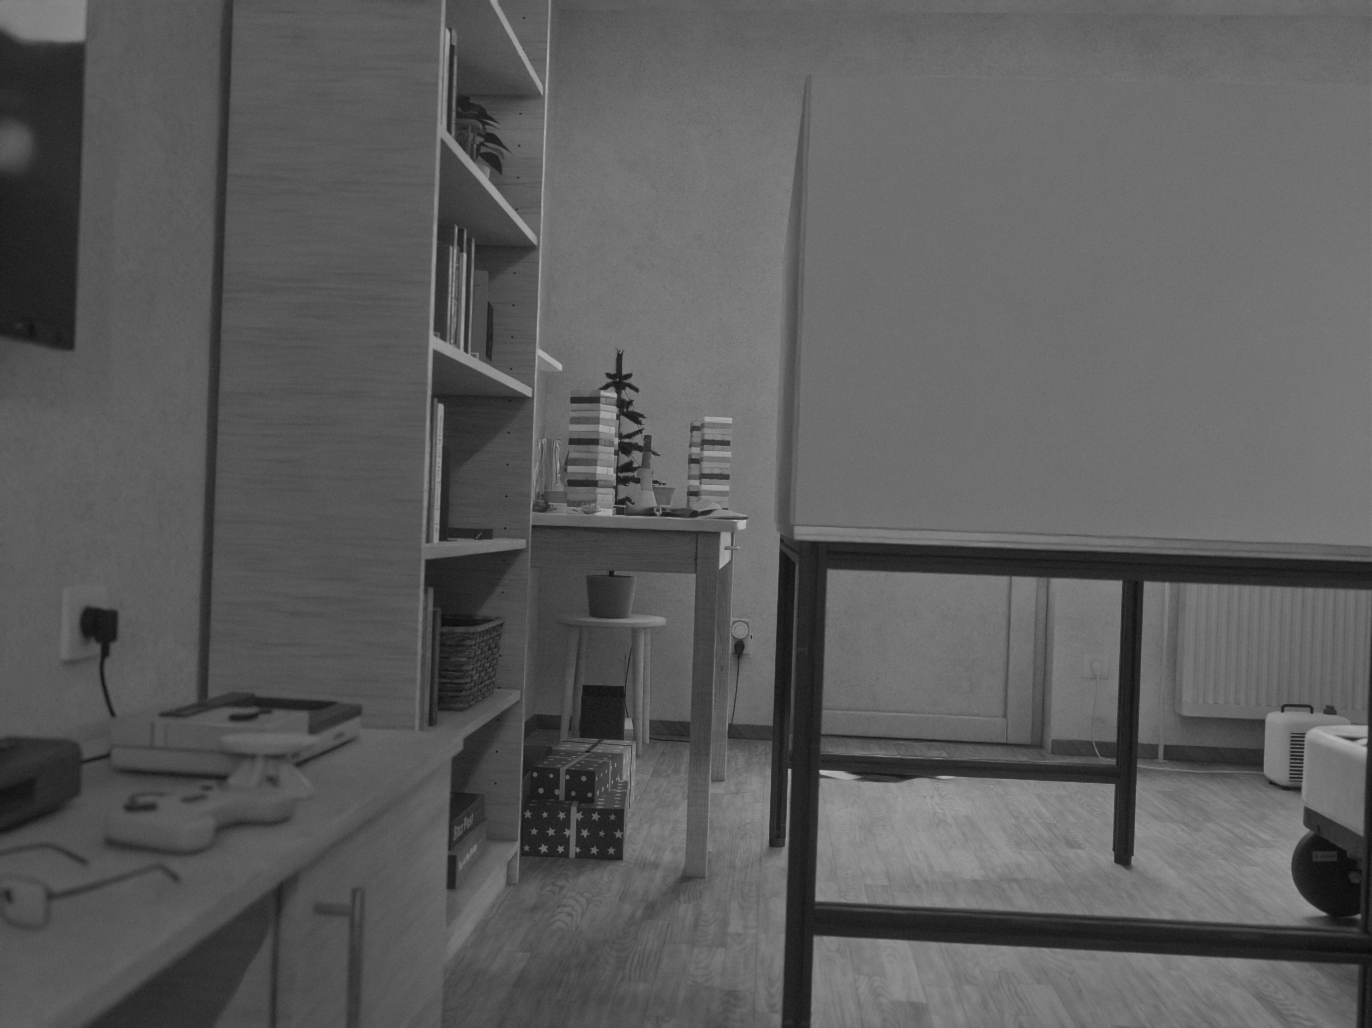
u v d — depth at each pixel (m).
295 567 1.802
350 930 1.157
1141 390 1.721
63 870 0.985
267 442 1.805
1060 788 3.724
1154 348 1.720
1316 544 1.709
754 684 4.370
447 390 2.483
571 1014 1.915
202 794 1.130
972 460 1.732
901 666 4.458
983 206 1.732
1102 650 4.287
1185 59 4.272
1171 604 4.271
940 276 1.735
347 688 1.796
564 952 2.183
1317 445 1.709
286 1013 1.120
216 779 1.325
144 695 1.661
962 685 4.443
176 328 1.711
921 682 4.453
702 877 2.660
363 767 1.413
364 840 1.297
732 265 4.379
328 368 1.799
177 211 1.702
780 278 4.367
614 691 3.646
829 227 1.743
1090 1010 2.007
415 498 1.790
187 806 1.096
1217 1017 1.998
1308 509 1.709
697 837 2.661
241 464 1.808
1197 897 2.655
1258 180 1.713
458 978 2.044
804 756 1.768
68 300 1.338
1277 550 1.716
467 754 2.577
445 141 1.856
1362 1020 1.743
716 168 4.384
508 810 2.570
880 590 4.464
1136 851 3.020
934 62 4.332
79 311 1.474
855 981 2.096
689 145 4.391
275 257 1.805
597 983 2.045
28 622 1.396
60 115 1.311
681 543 2.673
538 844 2.780
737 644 4.288
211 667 1.810
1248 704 4.156
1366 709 4.128
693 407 4.388
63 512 1.456
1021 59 4.311
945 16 4.330
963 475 1.733
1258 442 1.713
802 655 1.760
